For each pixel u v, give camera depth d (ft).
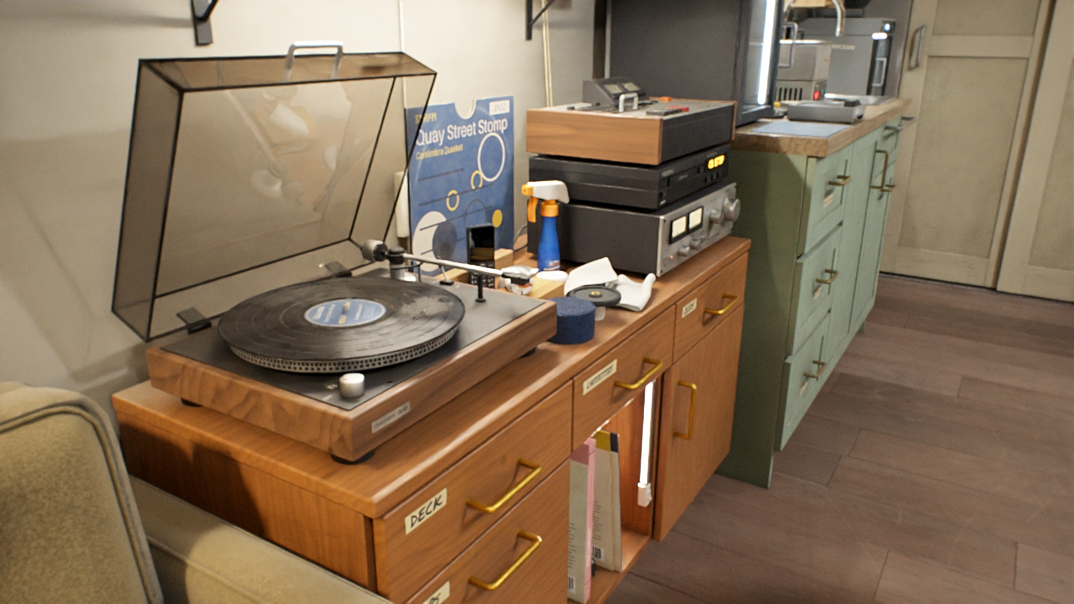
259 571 2.501
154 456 3.212
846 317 8.181
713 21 5.752
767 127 6.137
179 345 3.126
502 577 3.119
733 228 6.059
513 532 3.372
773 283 6.009
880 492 6.477
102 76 3.040
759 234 5.963
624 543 5.085
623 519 5.231
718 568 5.550
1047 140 10.597
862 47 10.247
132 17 3.099
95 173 3.083
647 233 4.661
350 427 2.572
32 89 2.836
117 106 3.110
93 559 2.320
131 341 3.339
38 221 2.933
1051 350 9.386
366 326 3.075
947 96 11.200
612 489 4.556
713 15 5.741
